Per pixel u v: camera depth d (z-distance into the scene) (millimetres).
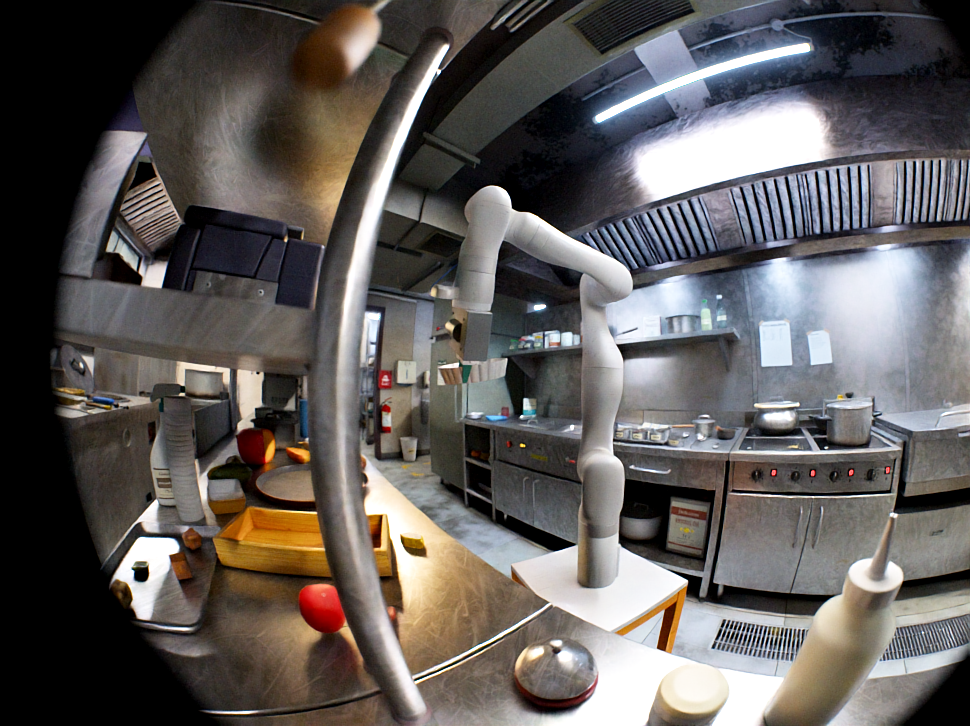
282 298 214
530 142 1816
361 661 147
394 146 157
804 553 782
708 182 1122
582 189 1628
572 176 1694
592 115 1550
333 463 124
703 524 1228
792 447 1005
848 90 572
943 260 740
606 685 165
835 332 1342
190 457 241
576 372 2696
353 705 88
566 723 118
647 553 1340
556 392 2833
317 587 188
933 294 826
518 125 1639
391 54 185
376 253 2289
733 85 1107
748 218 1588
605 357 602
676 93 1118
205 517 237
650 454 1348
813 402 1411
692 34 839
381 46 170
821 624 89
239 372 1798
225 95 113
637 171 1380
